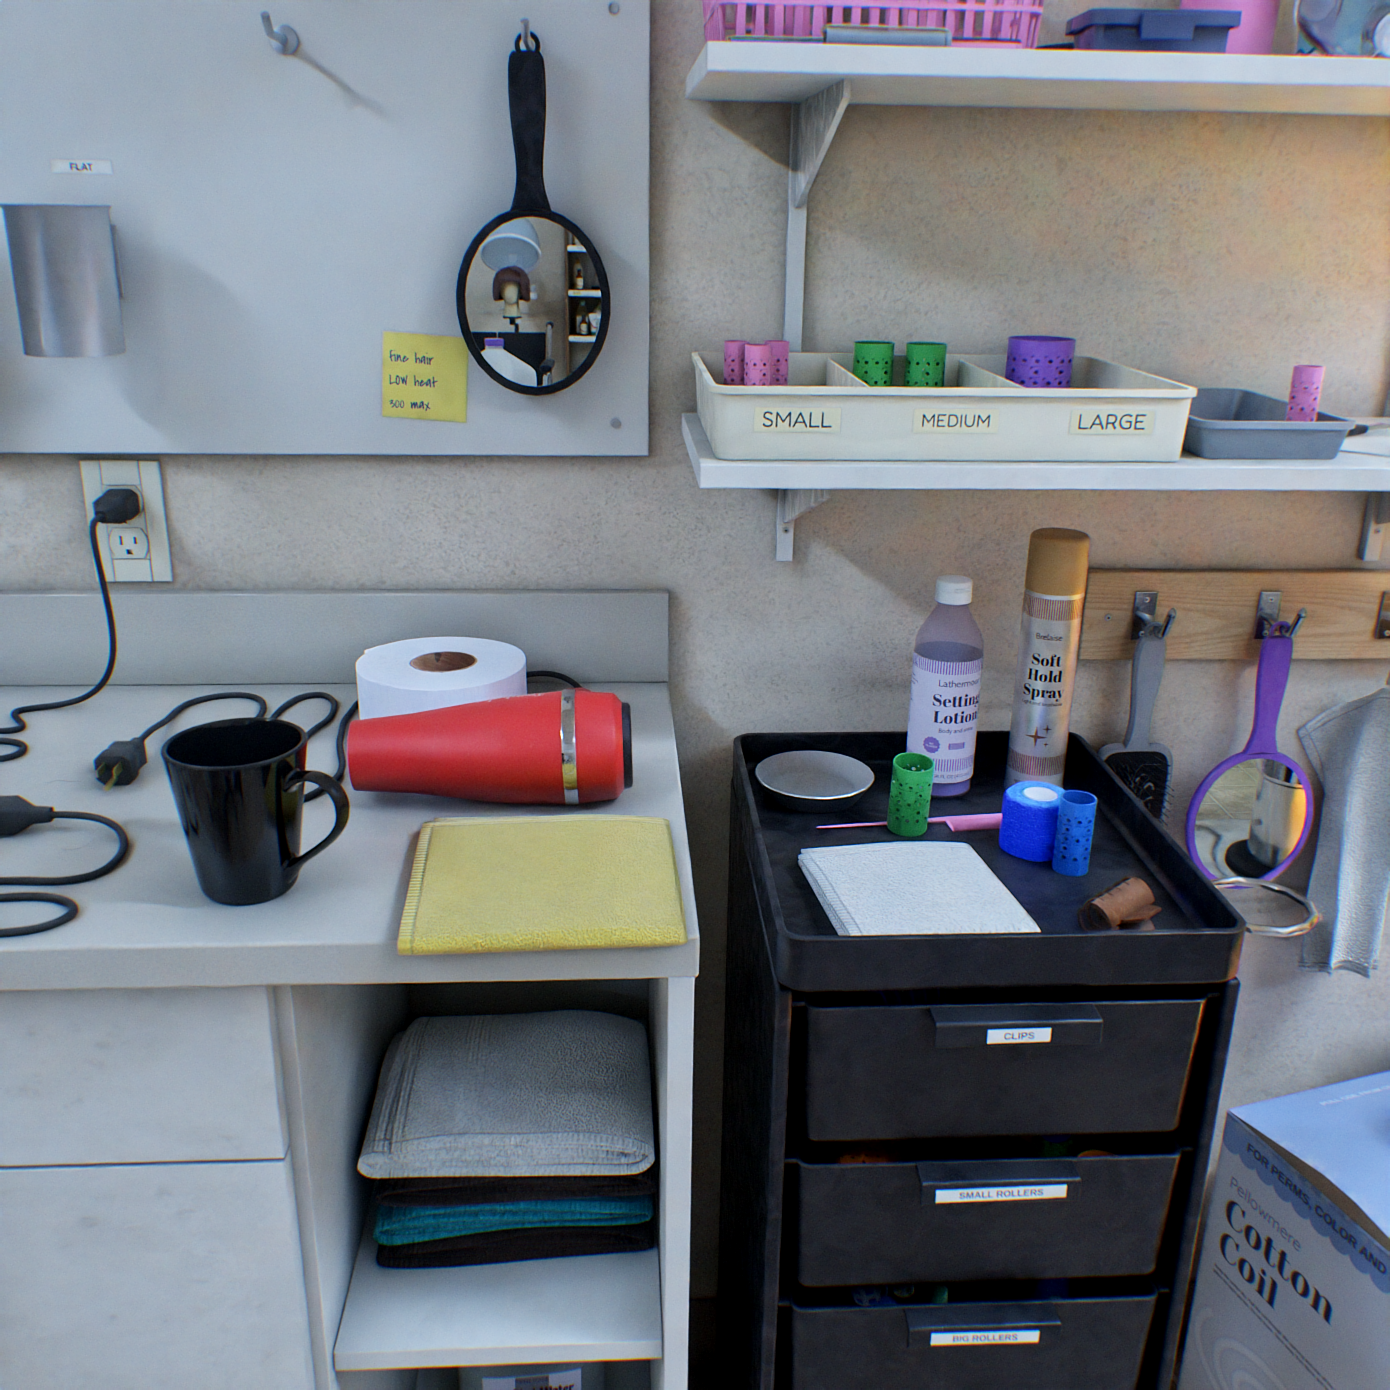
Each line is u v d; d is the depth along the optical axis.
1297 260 1.227
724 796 1.372
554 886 0.886
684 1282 1.005
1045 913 1.037
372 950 0.843
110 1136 0.906
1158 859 1.106
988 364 1.214
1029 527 1.296
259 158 1.128
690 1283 1.582
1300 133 1.190
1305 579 1.313
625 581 1.289
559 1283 1.091
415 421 1.210
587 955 0.854
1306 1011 1.507
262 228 1.147
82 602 1.244
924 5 0.976
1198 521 1.305
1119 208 1.202
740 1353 1.242
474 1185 1.097
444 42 1.108
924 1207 1.021
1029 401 0.989
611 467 1.251
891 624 1.321
